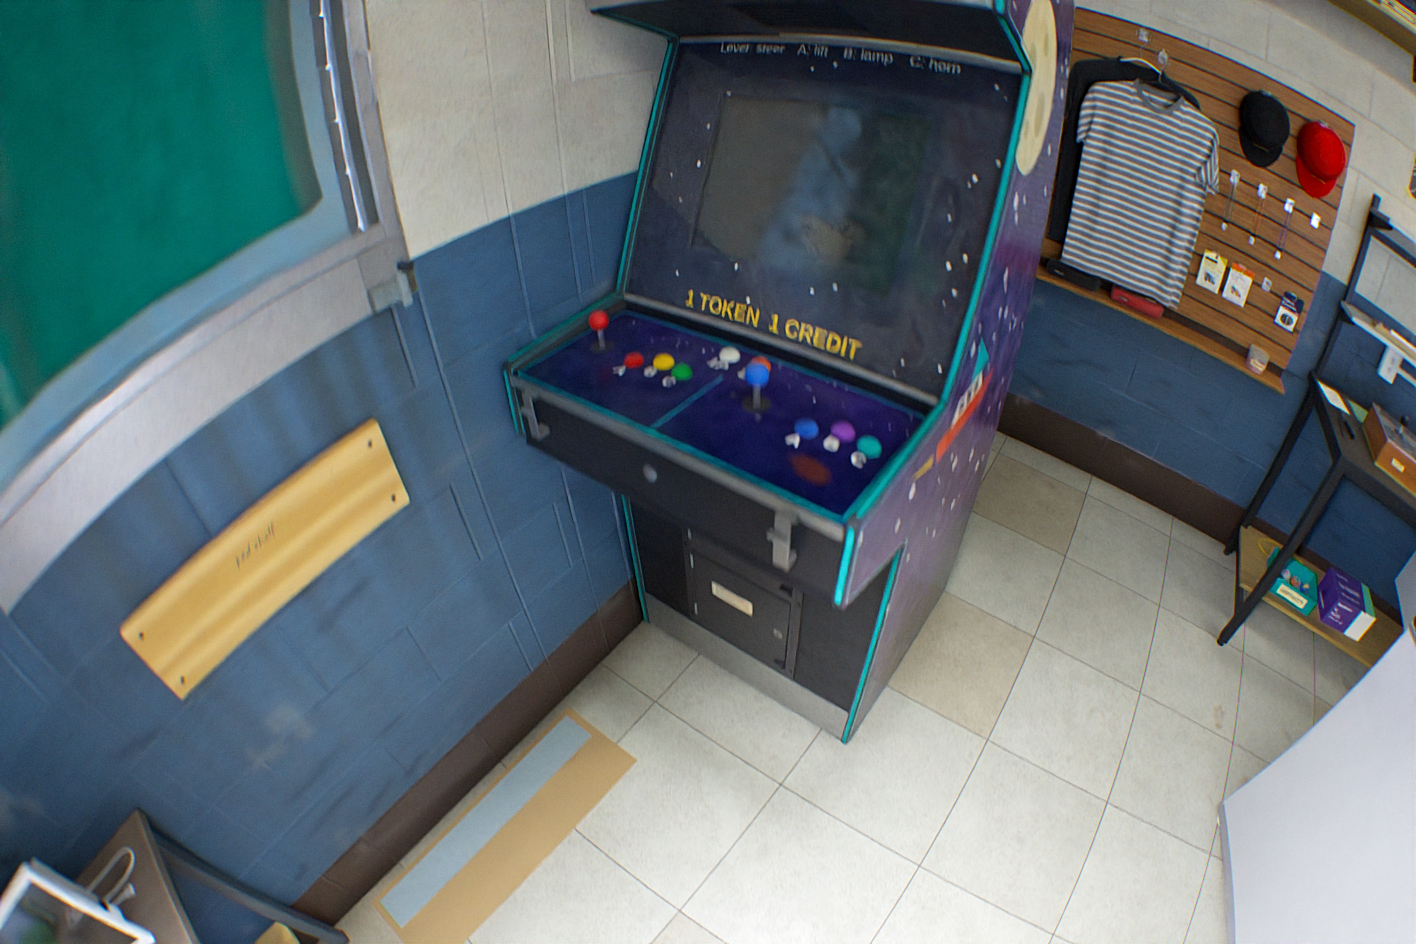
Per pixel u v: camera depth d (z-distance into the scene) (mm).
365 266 712
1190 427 1837
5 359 224
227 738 764
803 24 705
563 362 1002
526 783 1442
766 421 868
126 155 288
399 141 647
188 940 476
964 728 1537
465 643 1219
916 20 574
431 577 1071
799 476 786
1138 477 2104
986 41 570
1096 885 1184
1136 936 1064
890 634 1259
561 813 1395
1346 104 739
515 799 1410
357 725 1028
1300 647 1588
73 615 469
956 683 1636
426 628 1107
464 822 1356
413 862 1270
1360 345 1163
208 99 325
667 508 934
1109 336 1876
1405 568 1272
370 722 1056
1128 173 1397
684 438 844
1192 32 989
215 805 760
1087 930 1106
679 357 998
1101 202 1515
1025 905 1181
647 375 961
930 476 926
